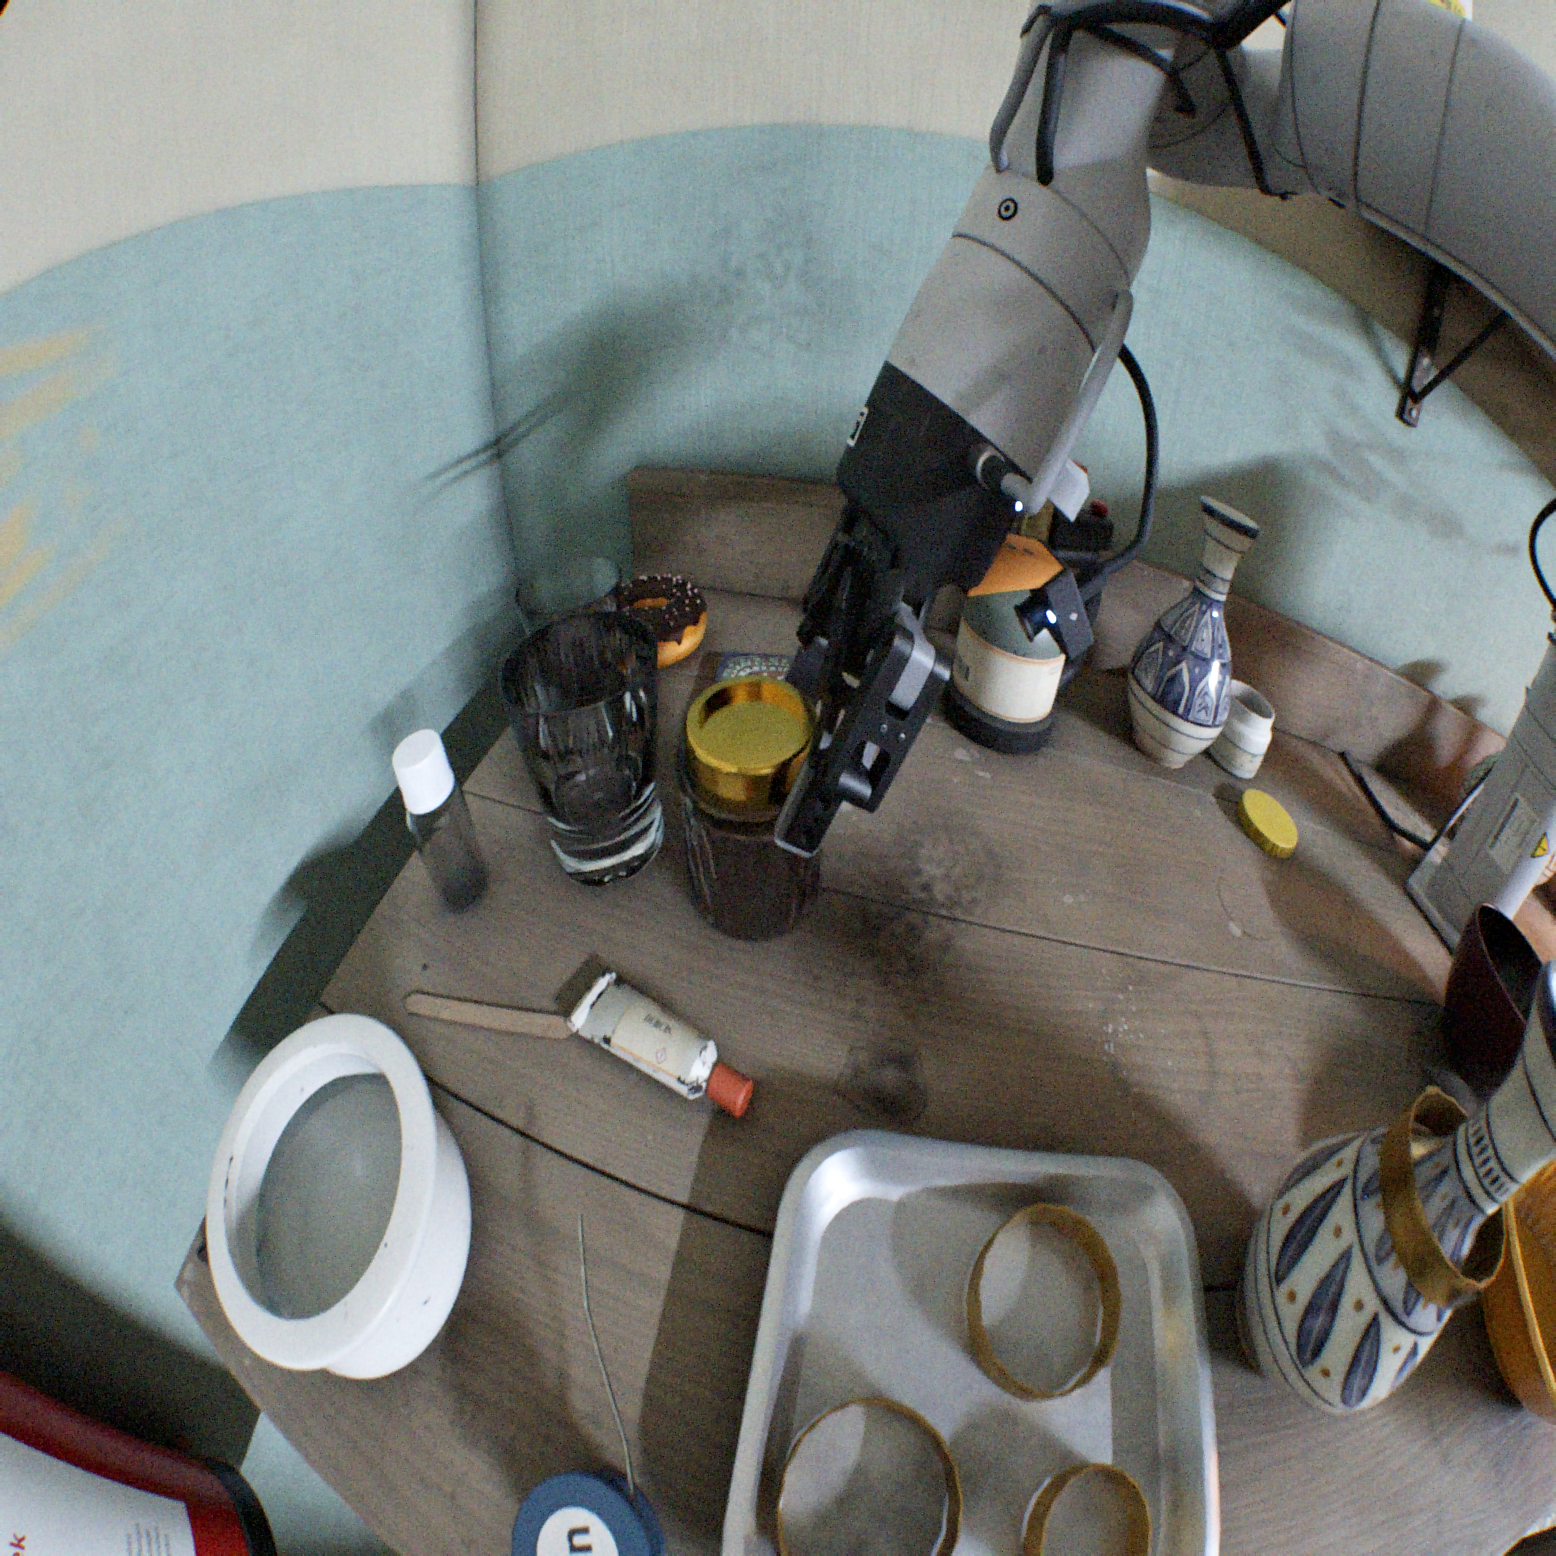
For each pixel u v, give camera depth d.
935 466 0.185
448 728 0.562
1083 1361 0.172
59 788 0.141
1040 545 0.247
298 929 0.371
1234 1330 0.171
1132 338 0.386
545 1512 0.112
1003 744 0.424
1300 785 0.444
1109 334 0.135
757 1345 0.165
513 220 0.414
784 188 0.383
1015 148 0.141
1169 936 0.319
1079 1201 0.212
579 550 0.608
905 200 0.373
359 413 0.354
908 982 0.294
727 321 0.455
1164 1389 0.158
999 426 0.176
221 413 0.222
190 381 0.189
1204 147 0.131
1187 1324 0.165
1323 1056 0.257
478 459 0.526
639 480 0.533
